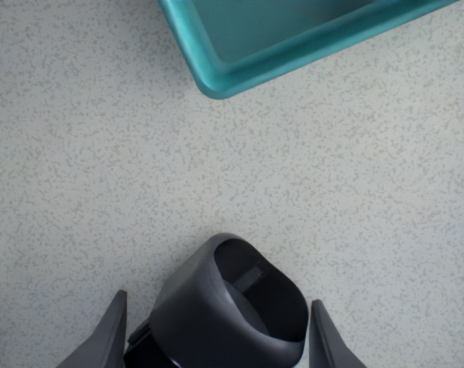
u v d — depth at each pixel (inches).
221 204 11.60
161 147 11.41
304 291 11.90
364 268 11.75
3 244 11.93
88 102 11.29
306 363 12.21
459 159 11.25
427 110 11.09
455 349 12.03
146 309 12.10
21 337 12.33
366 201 11.48
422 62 10.92
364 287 11.83
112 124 11.36
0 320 12.27
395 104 11.09
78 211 11.73
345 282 11.83
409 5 9.99
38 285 12.08
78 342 12.30
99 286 12.04
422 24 10.78
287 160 11.38
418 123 11.14
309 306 11.96
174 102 11.23
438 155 11.25
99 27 11.00
